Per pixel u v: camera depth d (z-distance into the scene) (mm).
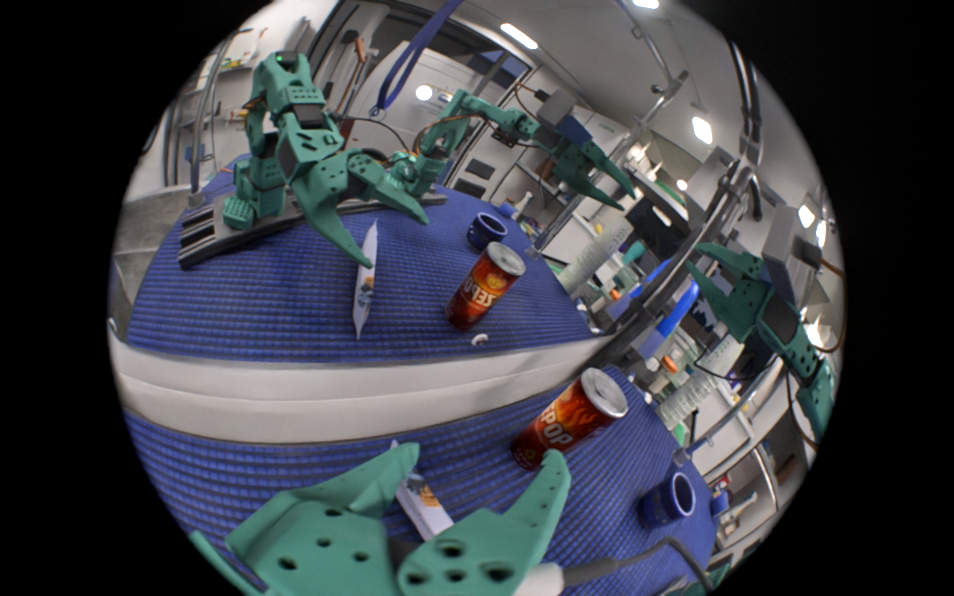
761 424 341
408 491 109
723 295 116
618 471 231
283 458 111
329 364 149
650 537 132
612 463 243
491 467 195
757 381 170
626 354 893
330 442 147
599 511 173
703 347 520
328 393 177
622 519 163
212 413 108
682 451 272
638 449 280
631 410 368
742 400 191
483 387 320
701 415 630
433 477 166
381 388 207
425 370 214
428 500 108
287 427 180
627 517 165
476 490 168
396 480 74
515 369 324
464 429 221
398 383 213
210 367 87
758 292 78
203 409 98
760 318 70
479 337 191
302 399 167
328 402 188
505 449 219
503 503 164
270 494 80
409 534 113
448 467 178
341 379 169
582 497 188
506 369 307
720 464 452
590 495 191
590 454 247
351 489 52
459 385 282
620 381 447
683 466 266
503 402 414
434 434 204
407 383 220
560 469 69
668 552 98
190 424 88
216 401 107
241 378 112
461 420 229
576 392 166
